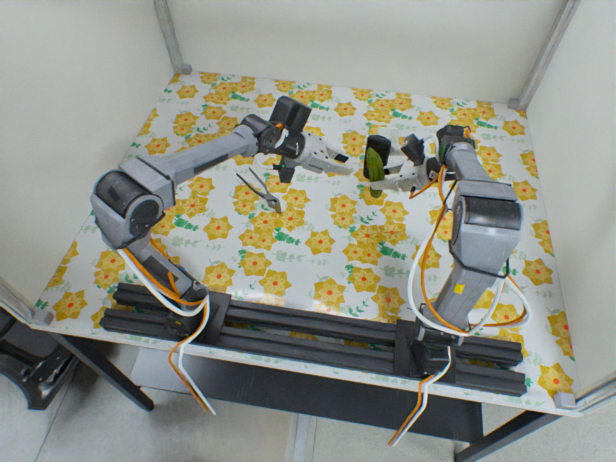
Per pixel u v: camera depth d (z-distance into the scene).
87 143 1.134
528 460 1.585
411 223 1.179
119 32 1.207
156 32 1.407
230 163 1.306
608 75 0.979
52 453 1.581
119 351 1.810
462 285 0.640
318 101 1.487
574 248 1.025
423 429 1.429
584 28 1.125
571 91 1.150
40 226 1.005
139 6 1.289
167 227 1.162
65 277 1.068
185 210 1.197
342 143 1.364
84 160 1.131
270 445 1.605
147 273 0.651
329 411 1.459
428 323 0.730
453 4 1.257
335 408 1.465
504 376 0.895
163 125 1.405
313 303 1.034
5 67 0.851
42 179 0.991
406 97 1.505
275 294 1.047
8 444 1.597
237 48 1.483
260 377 1.524
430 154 1.339
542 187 1.251
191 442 1.608
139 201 0.590
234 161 1.312
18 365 1.613
